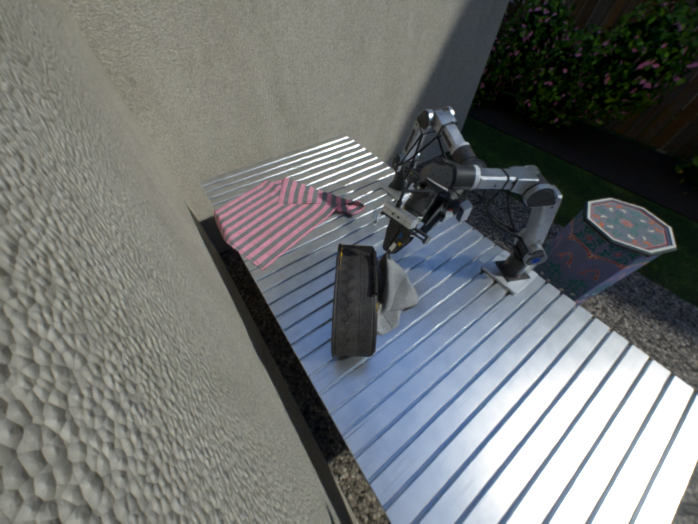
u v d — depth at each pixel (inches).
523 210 93.23
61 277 5.72
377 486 22.58
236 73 51.01
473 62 88.71
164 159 53.44
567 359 29.68
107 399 5.11
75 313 5.54
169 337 9.61
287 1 48.32
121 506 4.19
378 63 67.78
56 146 9.05
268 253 38.26
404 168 42.23
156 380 7.19
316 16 52.64
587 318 32.91
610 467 23.71
